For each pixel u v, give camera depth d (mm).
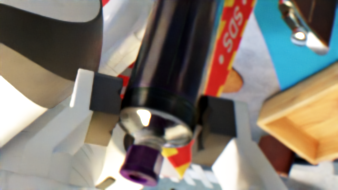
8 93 209
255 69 723
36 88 206
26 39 191
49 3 199
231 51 457
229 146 139
